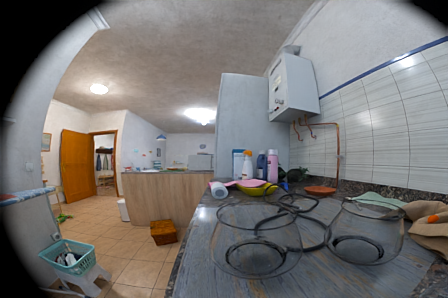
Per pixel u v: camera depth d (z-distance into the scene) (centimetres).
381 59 27.3
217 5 35.4
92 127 197.9
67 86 63.8
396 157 34.9
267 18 53.9
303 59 65.5
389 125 35.7
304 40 66.7
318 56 60.7
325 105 67.6
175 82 158.8
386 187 37.6
